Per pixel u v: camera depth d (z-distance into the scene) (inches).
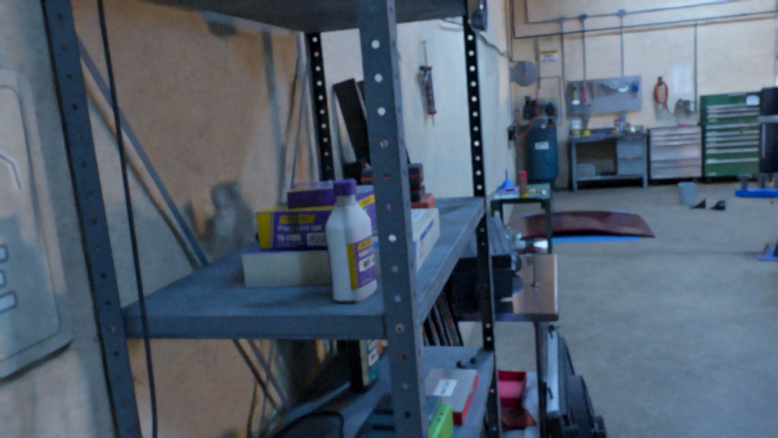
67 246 34.94
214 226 49.99
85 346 35.96
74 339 35.17
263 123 59.17
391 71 29.63
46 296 32.63
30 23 33.07
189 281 42.24
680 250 259.27
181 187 45.80
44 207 32.76
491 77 285.81
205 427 47.60
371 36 29.54
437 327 86.27
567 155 444.24
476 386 60.66
